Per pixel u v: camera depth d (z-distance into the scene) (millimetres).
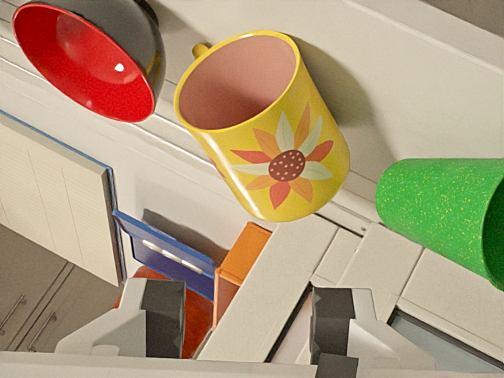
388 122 653
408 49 582
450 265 747
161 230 1013
